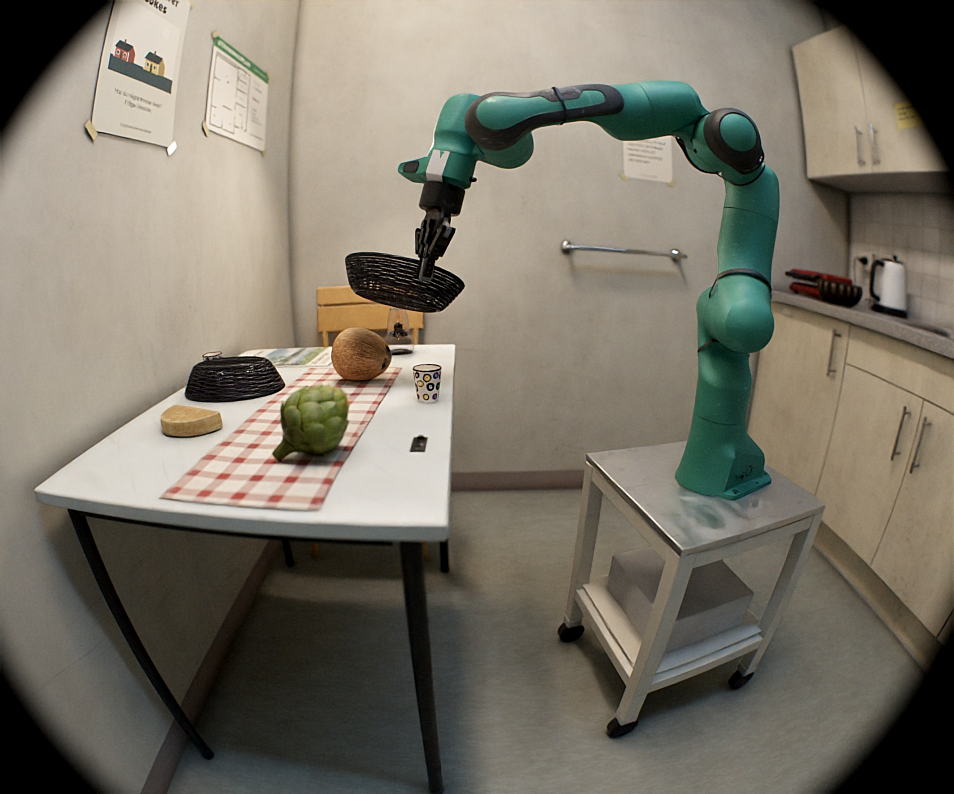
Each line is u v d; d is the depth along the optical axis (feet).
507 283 5.797
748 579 4.416
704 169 2.429
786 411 5.371
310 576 4.786
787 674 3.027
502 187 5.415
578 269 5.741
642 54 4.759
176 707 2.232
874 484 3.584
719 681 3.169
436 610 4.364
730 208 2.303
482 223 5.559
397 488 1.809
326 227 5.536
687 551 2.222
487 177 5.374
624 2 4.478
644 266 5.719
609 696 3.233
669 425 6.416
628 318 5.937
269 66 4.078
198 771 2.284
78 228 1.887
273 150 4.672
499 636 4.012
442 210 2.513
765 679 3.051
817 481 4.632
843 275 5.659
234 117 3.562
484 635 4.029
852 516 3.902
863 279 5.269
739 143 1.932
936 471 2.669
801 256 5.600
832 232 5.449
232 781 2.285
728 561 4.781
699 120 2.165
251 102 3.843
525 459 6.545
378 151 5.243
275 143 4.696
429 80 4.944
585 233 5.594
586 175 5.355
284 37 4.268
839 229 5.424
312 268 5.696
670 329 5.981
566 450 6.511
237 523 1.578
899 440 3.233
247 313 4.462
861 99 3.457
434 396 2.773
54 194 1.617
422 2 4.539
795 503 2.503
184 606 2.997
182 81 2.574
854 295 4.073
